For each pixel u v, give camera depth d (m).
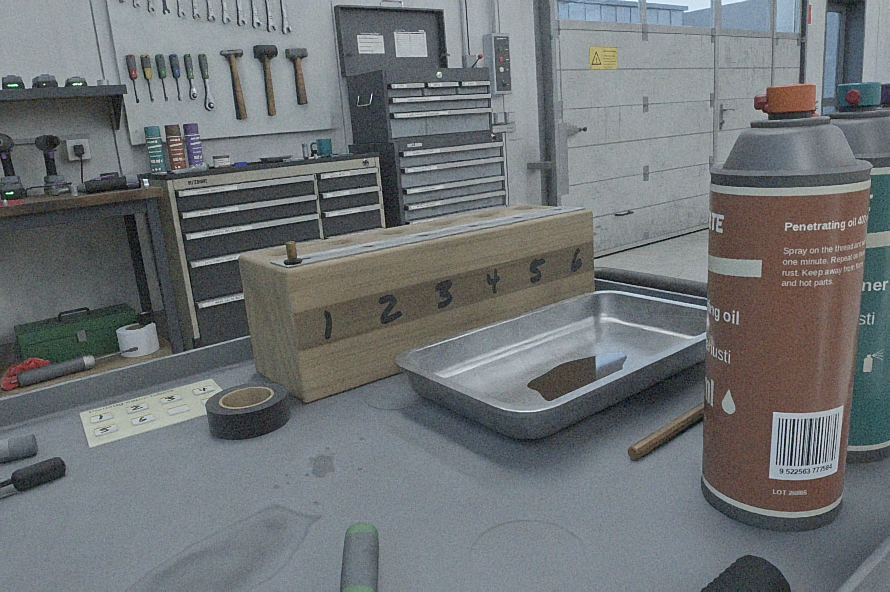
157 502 0.374
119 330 2.686
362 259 0.505
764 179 0.270
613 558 0.297
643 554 0.298
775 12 5.764
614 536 0.312
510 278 0.601
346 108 3.500
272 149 3.294
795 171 0.264
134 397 0.538
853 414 0.349
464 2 3.842
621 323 0.596
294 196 2.884
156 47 2.871
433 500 0.356
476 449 0.408
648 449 0.382
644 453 0.380
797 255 0.271
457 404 0.431
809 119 0.272
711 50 5.281
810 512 0.301
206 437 0.454
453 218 0.665
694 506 0.330
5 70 2.576
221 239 2.721
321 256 0.505
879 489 0.330
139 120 2.878
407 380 0.529
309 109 3.346
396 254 0.523
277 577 0.302
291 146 3.351
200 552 0.325
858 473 0.346
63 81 2.704
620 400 0.435
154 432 0.468
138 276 2.943
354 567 0.280
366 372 0.524
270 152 3.290
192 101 2.999
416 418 0.459
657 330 0.568
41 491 0.395
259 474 0.398
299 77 3.246
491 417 0.403
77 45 2.713
